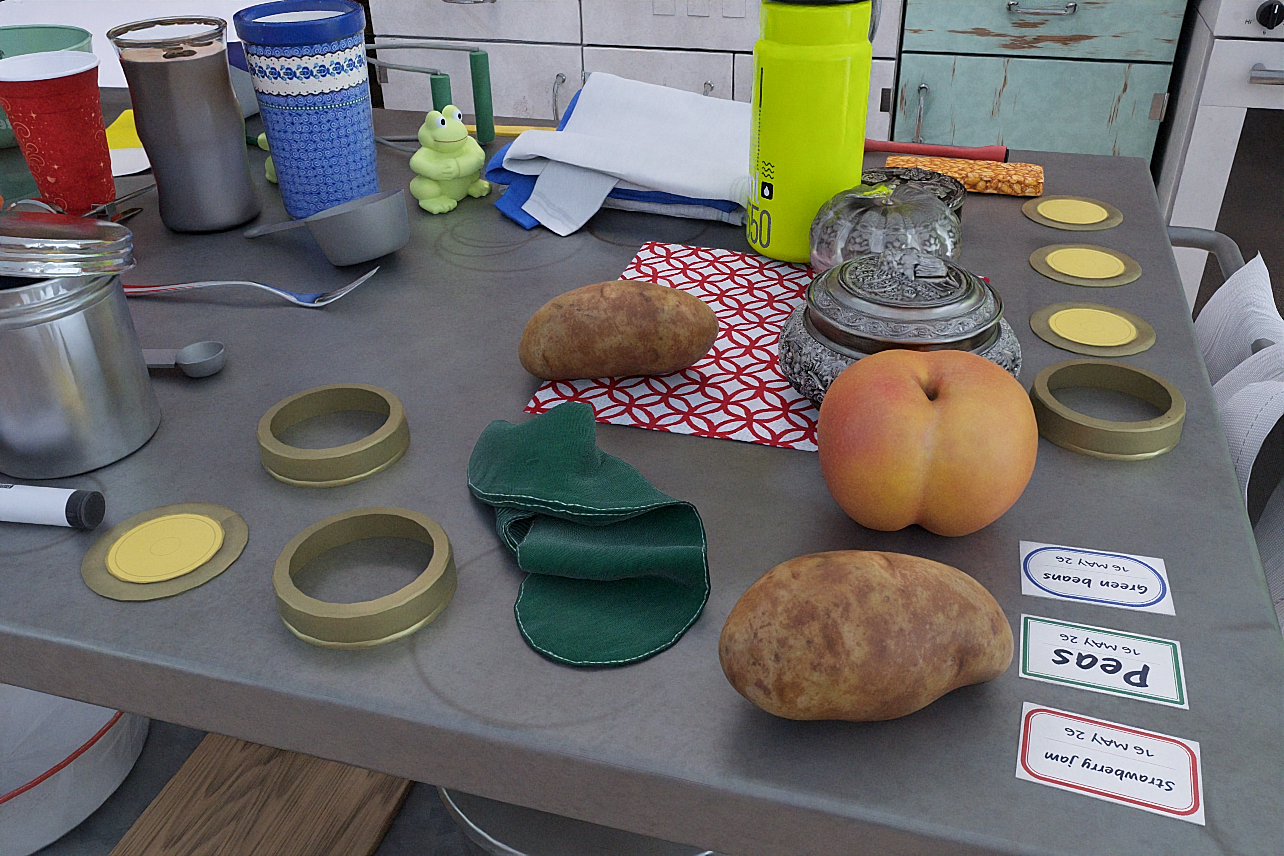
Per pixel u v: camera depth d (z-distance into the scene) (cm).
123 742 113.9
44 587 46.3
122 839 110.0
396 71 228.5
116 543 48.4
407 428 55.2
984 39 192.6
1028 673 40.6
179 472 53.5
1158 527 48.0
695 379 59.8
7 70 81.6
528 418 57.0
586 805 39.4
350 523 48.0
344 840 109.2
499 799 40.8
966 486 43.6
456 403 58.5
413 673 41.5
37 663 45.0
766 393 58.2
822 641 36.2
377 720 40.3
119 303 52.9
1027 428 44.2
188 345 65.1
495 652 42.3
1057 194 82.9
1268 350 62.4
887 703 36.8
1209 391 57.8
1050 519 48.6
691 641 42.6
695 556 43.5
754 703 37.4
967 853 35.0
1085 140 196.4
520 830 86.8
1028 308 66.6
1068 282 69.3
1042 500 49.9
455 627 43.6
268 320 67.7
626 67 213.9
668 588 44.5
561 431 49.7
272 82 75.1
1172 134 190.9
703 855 85.2
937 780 36.6
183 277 73.6
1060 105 194.6
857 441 44.2
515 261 74.6
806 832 36.7
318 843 109.0
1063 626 42.7
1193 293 188.5
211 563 47.0
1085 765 36.9
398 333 65.8
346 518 47.1
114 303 52.4
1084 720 38.6
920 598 36.8
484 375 61.1
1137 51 186.6
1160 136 202.7
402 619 42.8
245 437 56.1
